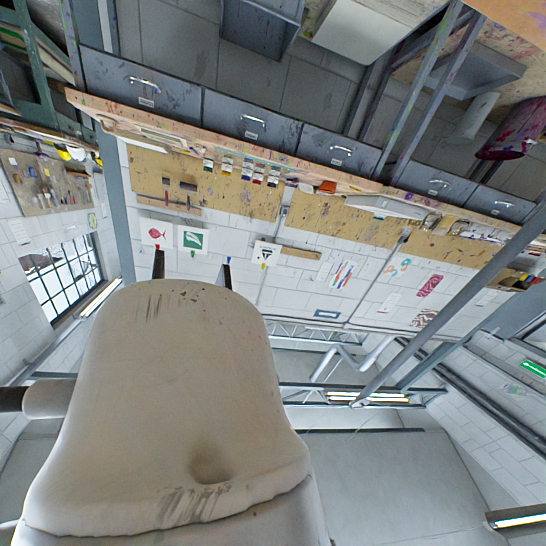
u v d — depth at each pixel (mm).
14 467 2444
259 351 59
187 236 1646
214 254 1828
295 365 5230
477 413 3721
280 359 5224
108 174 1399
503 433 3396
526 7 161
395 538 2945
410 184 1118
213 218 1642
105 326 50
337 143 973
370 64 1155
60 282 3327
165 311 50
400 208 1218
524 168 1647
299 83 1224
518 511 1784
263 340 64
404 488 3356
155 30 1054
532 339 3405
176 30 1060
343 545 2762
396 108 1339
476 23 785
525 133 1155
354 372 5553
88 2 984
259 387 52
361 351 6418
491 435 3529
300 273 2040
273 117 893
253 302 2206
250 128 908
